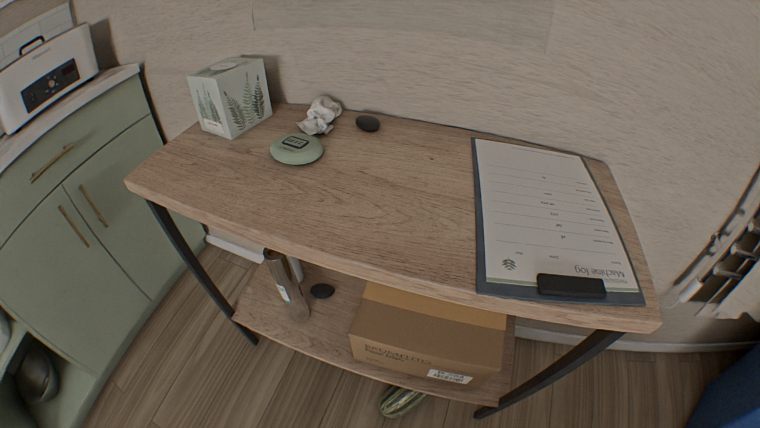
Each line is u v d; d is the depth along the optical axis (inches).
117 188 28.58
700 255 19.33
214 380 31.91
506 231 13.46
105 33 26.40
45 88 17.94
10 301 12.66
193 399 29.17
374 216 14.46
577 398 29.07
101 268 26.86
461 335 22.99
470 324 23.74
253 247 45.79
